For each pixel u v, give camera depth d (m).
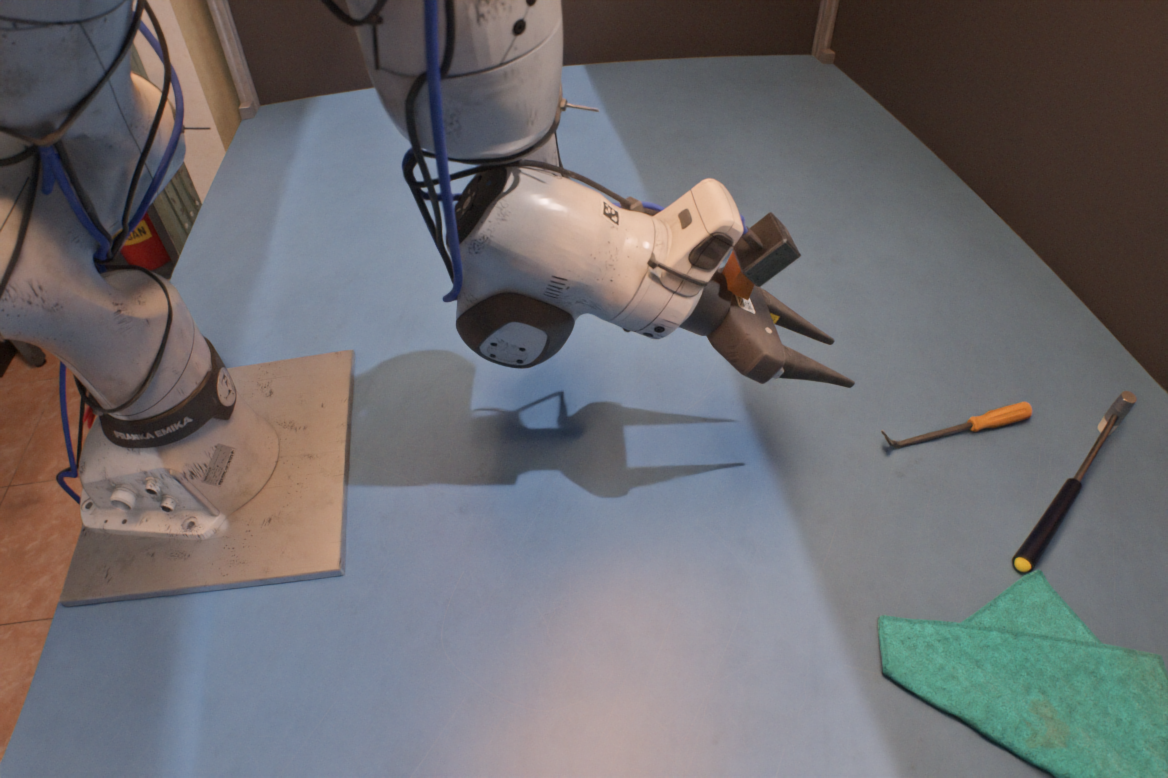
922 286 0.868
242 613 0.557
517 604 0.572
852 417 0.713
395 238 0.940
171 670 0.516
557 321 0.498
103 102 0.331
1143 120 0.707
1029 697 0.491
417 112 0.330
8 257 0.352
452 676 0.526
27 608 1.263
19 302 0.370
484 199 0.437
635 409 0.723
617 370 0.762
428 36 0.266
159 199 1.126
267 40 1.192
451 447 0.688
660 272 0.476
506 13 0.290
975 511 0.628
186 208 1.219
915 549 0.602
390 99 0.332
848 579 0.583
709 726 0.498
